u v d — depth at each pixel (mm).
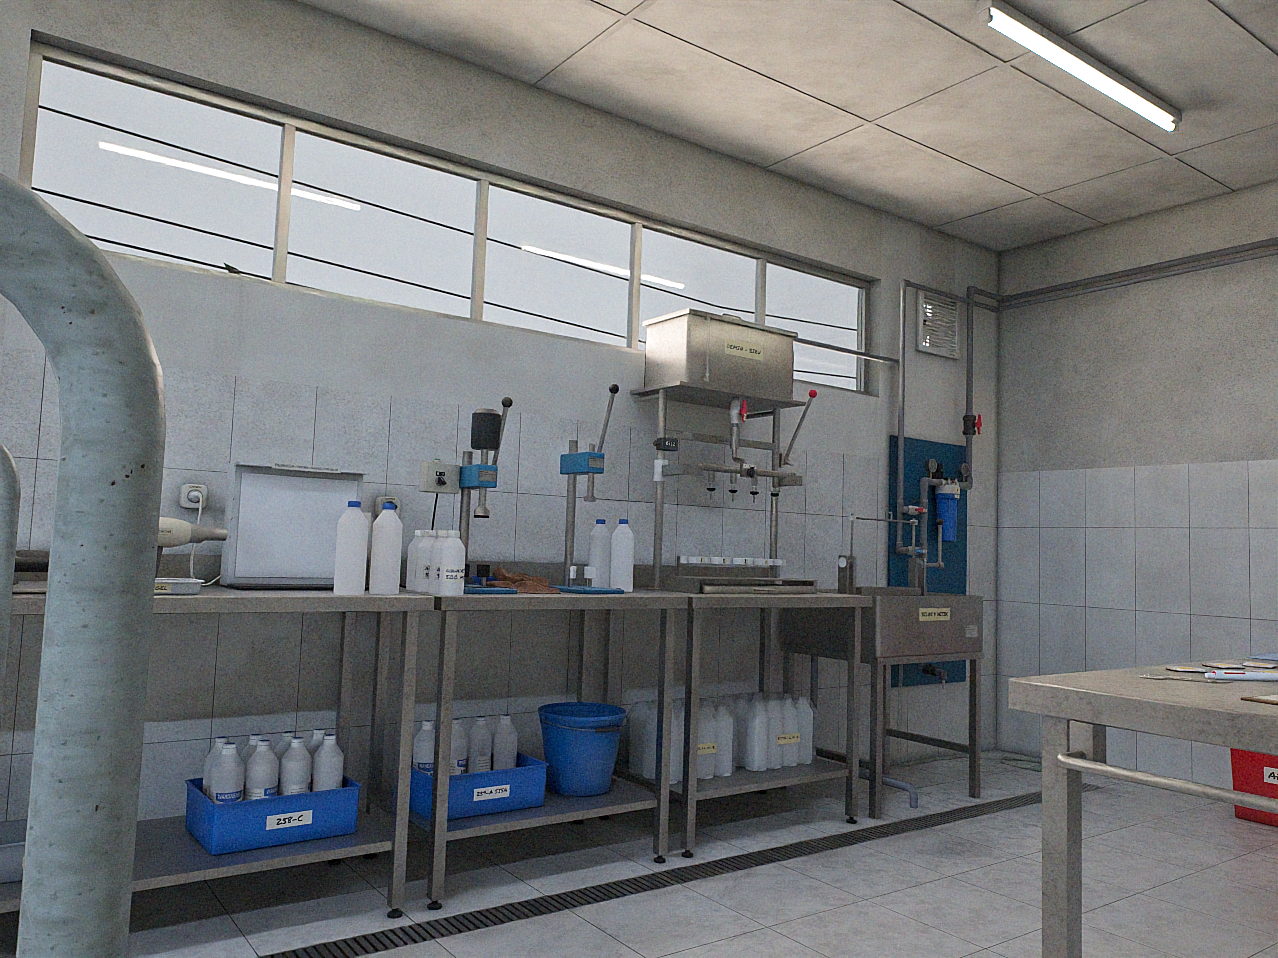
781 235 4340
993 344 5277
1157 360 4588
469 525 3364
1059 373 4994
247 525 2732
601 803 3013
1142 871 3154
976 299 5201
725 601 3232
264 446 2965
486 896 2722
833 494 4468
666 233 4066
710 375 3605
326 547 2862
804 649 4023
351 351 3141
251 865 2354
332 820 2572
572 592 3079
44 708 262
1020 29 3024
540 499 3538
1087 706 1142
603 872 2959
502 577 3049
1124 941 2560
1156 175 4217
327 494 2871
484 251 3524
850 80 3472
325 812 2561
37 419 2615
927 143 3975
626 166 3839
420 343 3285
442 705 2646
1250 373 4252
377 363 3191
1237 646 4212
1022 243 5178
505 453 3460
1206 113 3627
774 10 3042
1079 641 4798
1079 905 1190
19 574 2540
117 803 266
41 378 2625
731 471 3604
